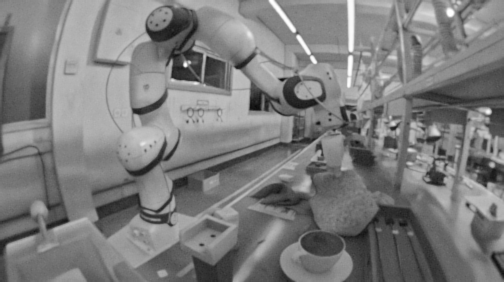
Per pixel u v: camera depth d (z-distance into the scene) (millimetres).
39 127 831
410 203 617
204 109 2935
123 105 1689
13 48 404
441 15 453
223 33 419
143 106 441
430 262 259
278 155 5102
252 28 3923
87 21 890
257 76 556
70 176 1012
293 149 6037
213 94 3116
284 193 677
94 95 1345
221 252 188
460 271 205
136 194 1931
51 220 891
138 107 440
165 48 447
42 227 68
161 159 454
